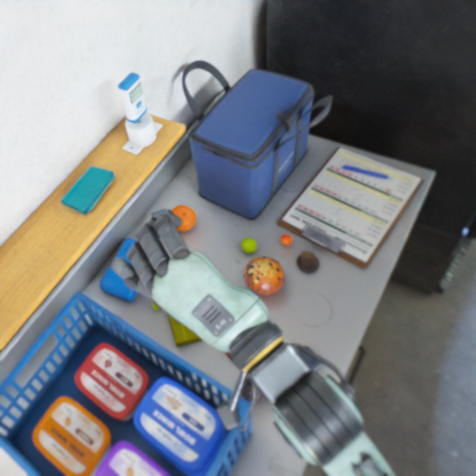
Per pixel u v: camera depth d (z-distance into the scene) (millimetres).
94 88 1007
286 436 479
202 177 1252
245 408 788
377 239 1120
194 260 541
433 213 1556
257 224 1222
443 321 1797
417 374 1697
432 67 1236
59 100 935
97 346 1013
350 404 470
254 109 1164
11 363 1056
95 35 956
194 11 1220
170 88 1252
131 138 1037
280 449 883
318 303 1052
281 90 1191
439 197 1499
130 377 956
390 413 1635
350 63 1373
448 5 1119
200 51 1313
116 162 1026
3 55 795
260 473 865
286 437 479
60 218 952
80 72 957
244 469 873
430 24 1169
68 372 1059
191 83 1333
